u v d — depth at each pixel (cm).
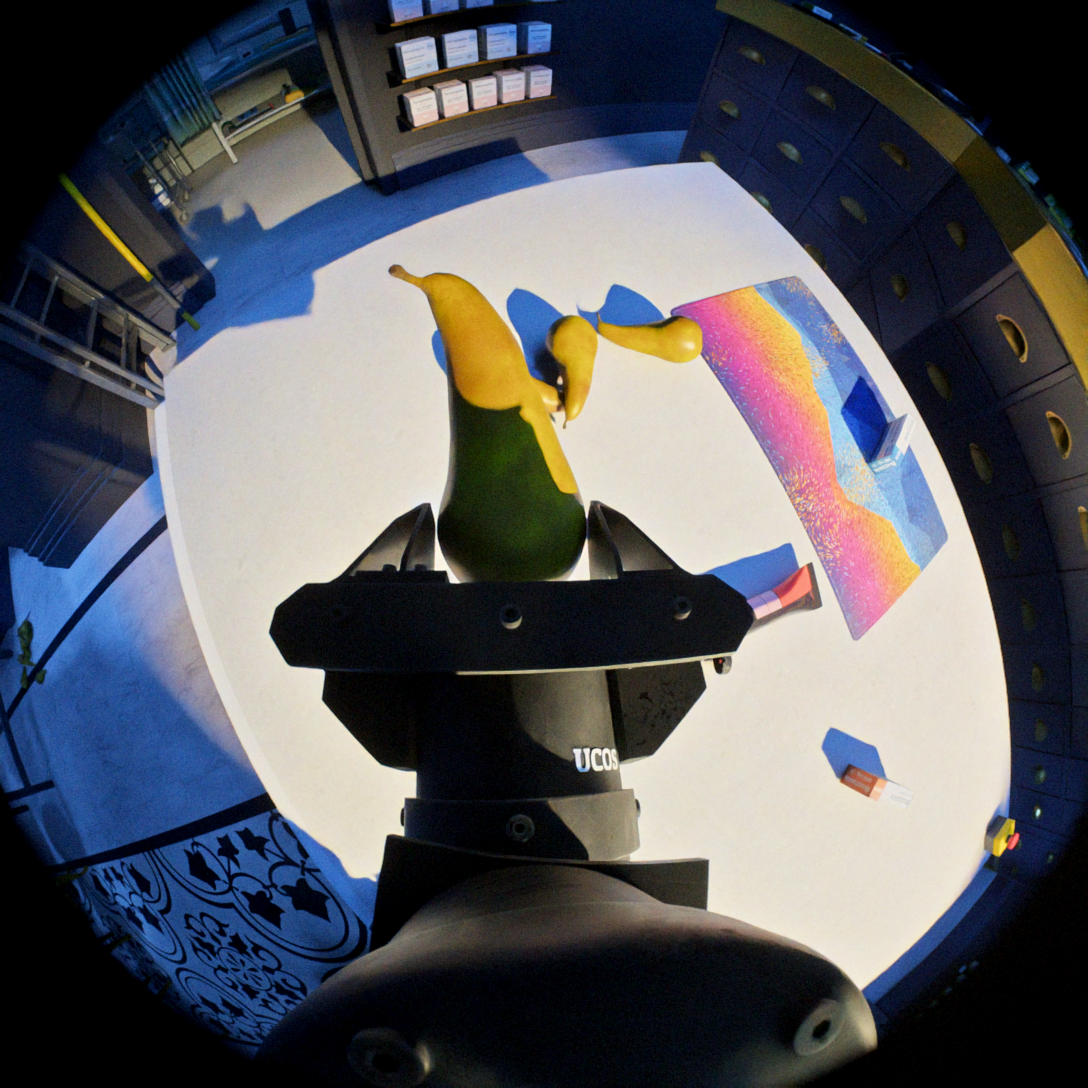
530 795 7.2
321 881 91.2
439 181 136.4
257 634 39.1
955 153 32.8
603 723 9.3
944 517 46.4
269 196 134.7
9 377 39.1
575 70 102.8
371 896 34.4
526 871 5.0
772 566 43.4
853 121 51.7
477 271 47.8
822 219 86.9
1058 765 42.3
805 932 34.8
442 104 90.3
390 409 44.0
